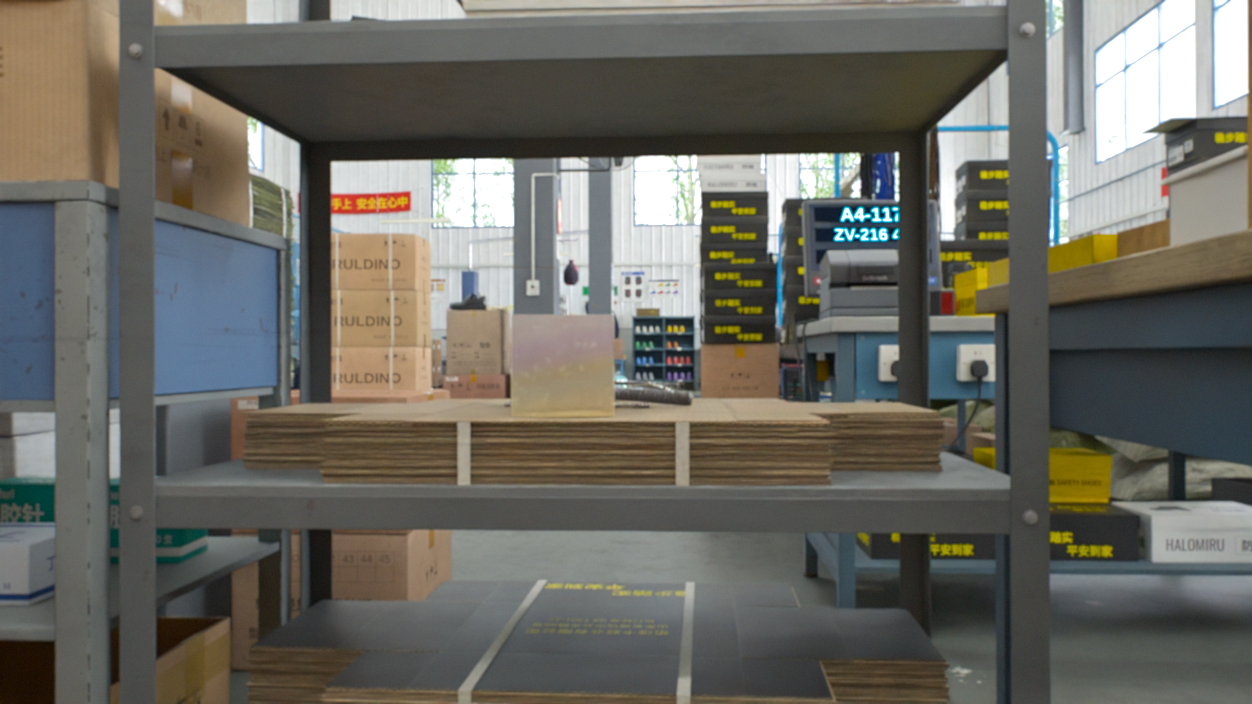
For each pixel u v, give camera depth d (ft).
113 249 3.098
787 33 2.894
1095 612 8.479
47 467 5.372
